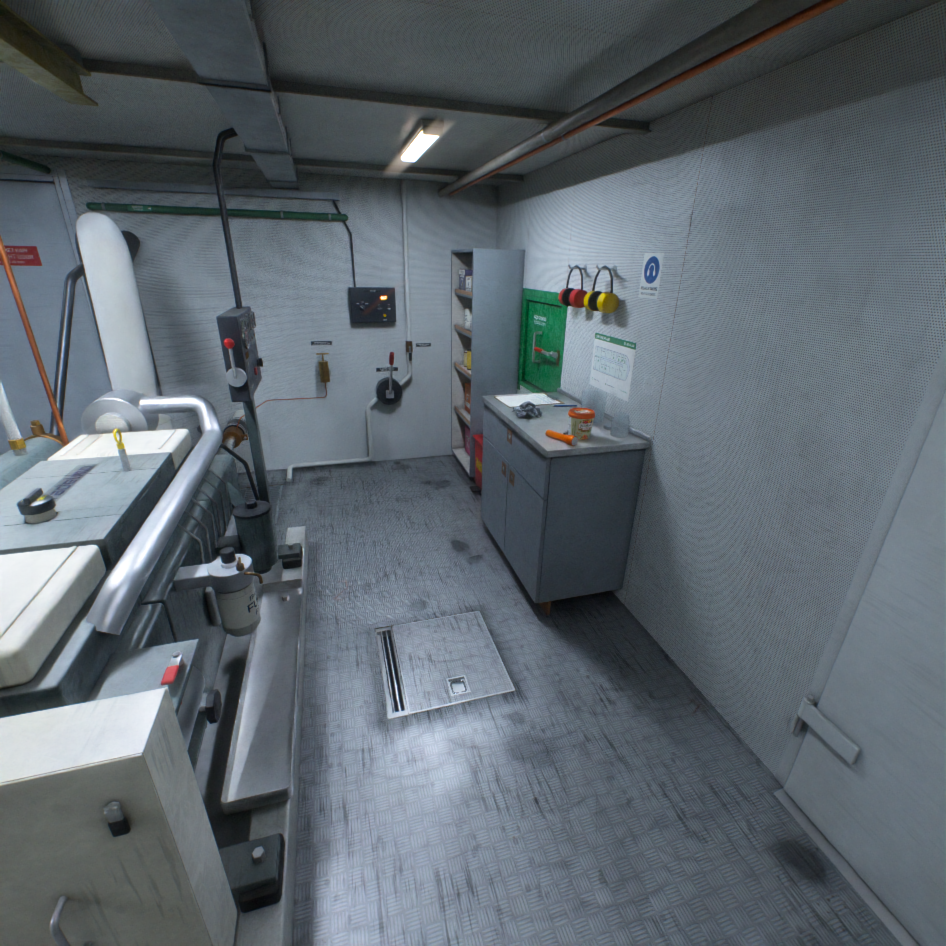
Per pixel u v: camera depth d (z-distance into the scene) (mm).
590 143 2248
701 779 1596
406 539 2938
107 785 636
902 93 1086
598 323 2392
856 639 1282
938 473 1071
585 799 1528
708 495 1781
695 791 1559
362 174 3184
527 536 2287
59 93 1314
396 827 1442
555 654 2095
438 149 2433
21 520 1110
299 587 2111
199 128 2135
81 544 1039
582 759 1652
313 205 3256
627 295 2142
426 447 4156
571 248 2579
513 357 3415
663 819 1478
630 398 2193
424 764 1624
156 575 1222
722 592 1759
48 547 1022
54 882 673
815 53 1261
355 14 1117
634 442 2069
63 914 700
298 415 3756
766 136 1419
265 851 1174
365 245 3434
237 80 1264
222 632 1597
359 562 2704
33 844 639
